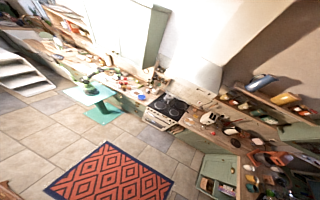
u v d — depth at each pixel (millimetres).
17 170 1192
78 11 1308
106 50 1253
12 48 2331
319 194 1642
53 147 1432
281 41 725
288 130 1132
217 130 1518
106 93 1373
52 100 1884
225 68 1038
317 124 971
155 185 1482
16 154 1278
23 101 1725
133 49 1059
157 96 1635
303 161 1588
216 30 839
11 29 1724
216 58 825
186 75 890
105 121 1903
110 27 970
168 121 1517
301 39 678
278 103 909
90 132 1708
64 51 1521
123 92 1468
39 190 1142
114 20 895
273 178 1134
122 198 1291
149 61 1231
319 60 714
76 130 1665
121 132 1865
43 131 1523
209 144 1559
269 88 998
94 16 963
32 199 1088
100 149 1581
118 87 1455
